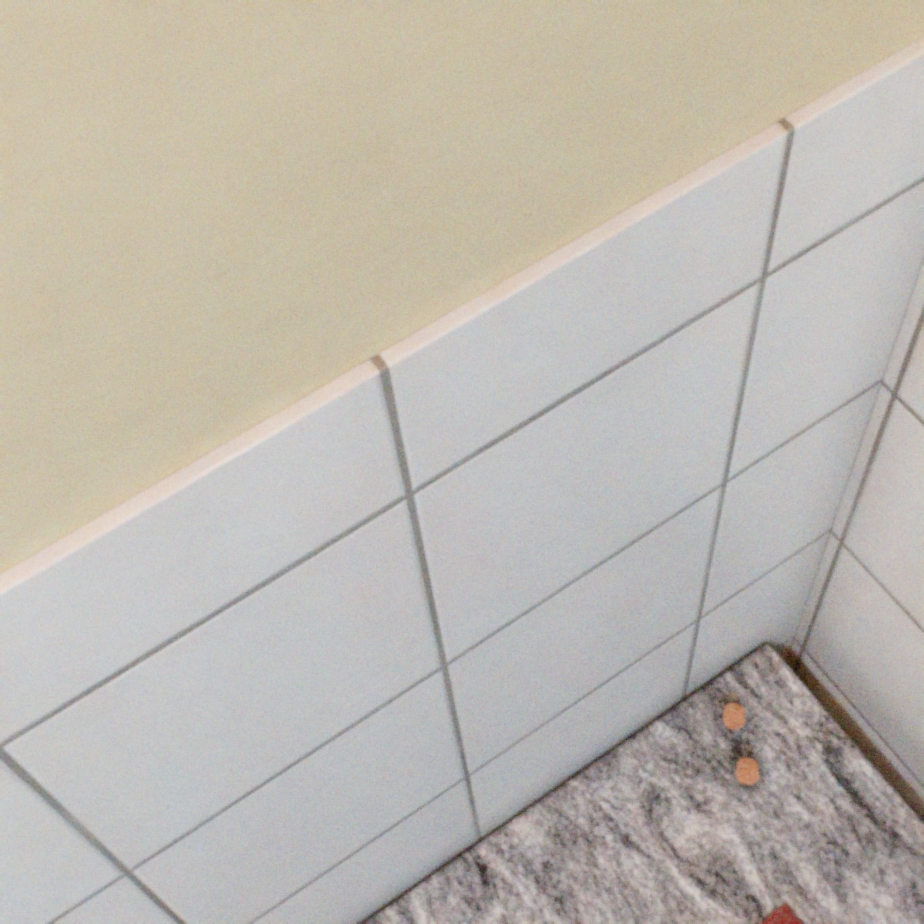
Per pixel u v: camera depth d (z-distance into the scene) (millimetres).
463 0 431
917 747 1111
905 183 687
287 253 469
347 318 515
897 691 1089
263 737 721
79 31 359
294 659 676
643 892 1065
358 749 811
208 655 623
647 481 771
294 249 470
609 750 1132
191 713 655
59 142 381
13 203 387
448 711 851
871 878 1059
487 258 540
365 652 718
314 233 470
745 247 638
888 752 1167
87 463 488
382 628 709
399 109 450
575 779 1113
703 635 1050
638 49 500
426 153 473
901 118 635
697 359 695
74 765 625
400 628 722
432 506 644
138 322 451
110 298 436
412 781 906
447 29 436
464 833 1063
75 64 366
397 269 511
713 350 698
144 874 761
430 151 474
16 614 515
